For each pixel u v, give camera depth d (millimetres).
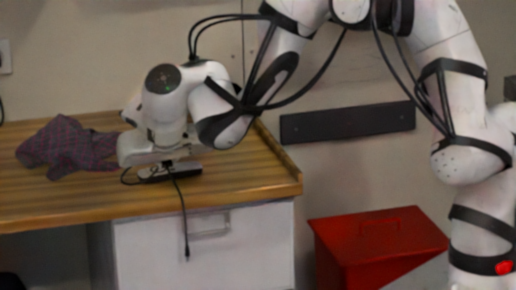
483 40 3239
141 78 3029
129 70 3014
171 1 2981
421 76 2126
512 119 2156
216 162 2699
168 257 2599
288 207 2632
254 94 2293
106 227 2653
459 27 2131
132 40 2990
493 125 2114
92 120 2966
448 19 2125
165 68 2335
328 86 3168
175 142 2453
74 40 2952
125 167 2535
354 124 3208
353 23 2134
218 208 2587
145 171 2608
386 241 3081
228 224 2593
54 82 2975
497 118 2142
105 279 2801
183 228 2577
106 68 2997
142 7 2967
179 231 2584
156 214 2554
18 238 3092
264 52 2252
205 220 2591
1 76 2936
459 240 2208
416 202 3359
